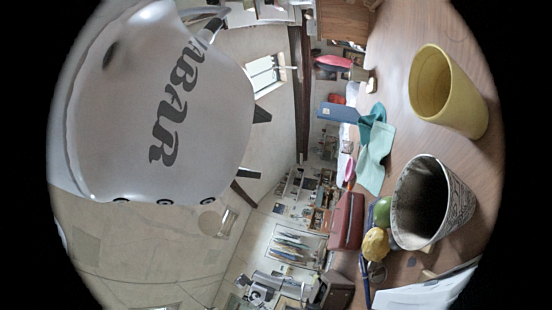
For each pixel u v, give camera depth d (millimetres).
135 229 743
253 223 3575
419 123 144
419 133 145
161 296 696
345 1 279
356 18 332
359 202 364
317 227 3005
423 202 73
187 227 1560
